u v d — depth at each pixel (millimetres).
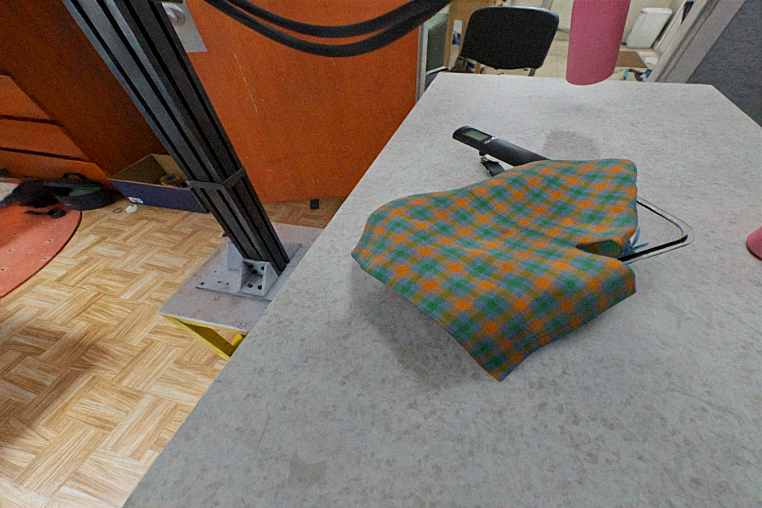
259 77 1183
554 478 202
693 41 978
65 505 796
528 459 210
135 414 949
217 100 1234
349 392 244
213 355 1081
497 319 221
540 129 572
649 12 3567
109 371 1048
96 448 886
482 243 281
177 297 714
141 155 1800
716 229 368
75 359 1082
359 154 1511
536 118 607
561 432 221
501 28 1723
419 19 133
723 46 978
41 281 1344
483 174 467
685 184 436
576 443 216
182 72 396
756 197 411
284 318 294
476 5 2133
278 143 1415
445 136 561
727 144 515
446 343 272
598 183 320
